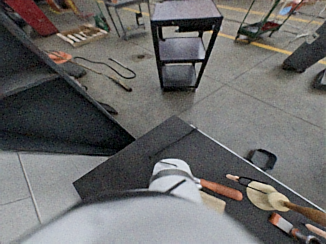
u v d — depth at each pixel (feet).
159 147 1.256
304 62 5.567
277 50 7.474
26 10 8.983
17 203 0.892
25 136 1.329
